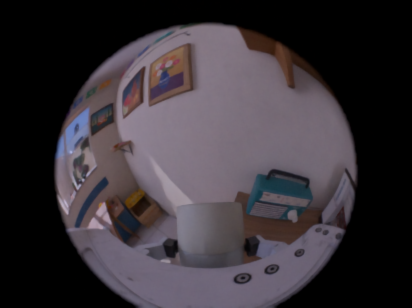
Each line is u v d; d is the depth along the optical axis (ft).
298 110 0.401
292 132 0.594
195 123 1.082
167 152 1.629
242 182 1.253
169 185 2.295
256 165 1.025
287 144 0.697
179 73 0.635
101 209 1.347
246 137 0.910
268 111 0.630
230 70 0.491
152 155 1.942
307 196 0.512
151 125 1.437
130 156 2.850
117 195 3.267
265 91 0.505
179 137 1.318
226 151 1.118
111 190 2.900
